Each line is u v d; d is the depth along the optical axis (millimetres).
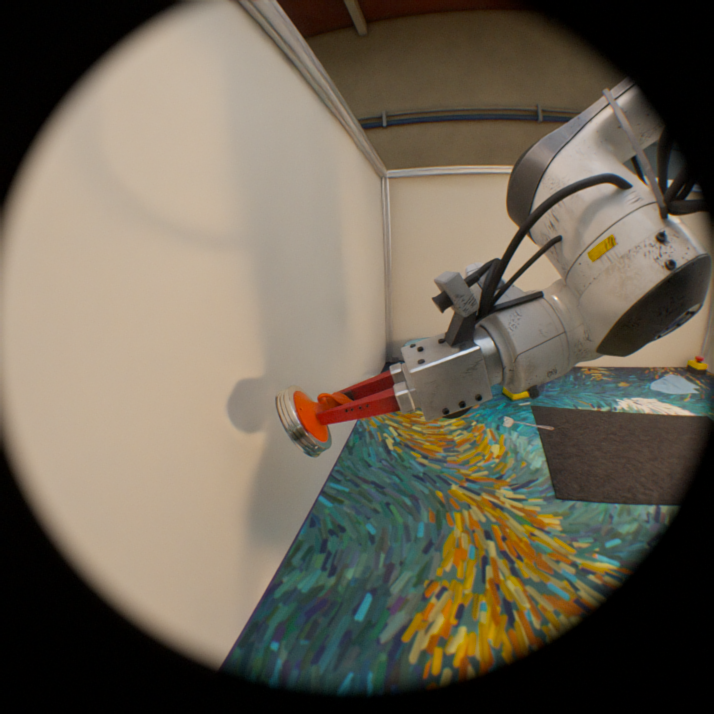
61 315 125
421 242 1133
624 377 890
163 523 186
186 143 204
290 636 254
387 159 1470
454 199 1049
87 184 130
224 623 229
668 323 114
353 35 1287
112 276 158
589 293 152
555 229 166
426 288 1176
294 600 308
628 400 728
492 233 1040
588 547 321
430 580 332
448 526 429
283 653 230
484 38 1107
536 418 724
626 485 414
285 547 389
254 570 303
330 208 560
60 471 116
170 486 201
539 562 323
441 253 1121
